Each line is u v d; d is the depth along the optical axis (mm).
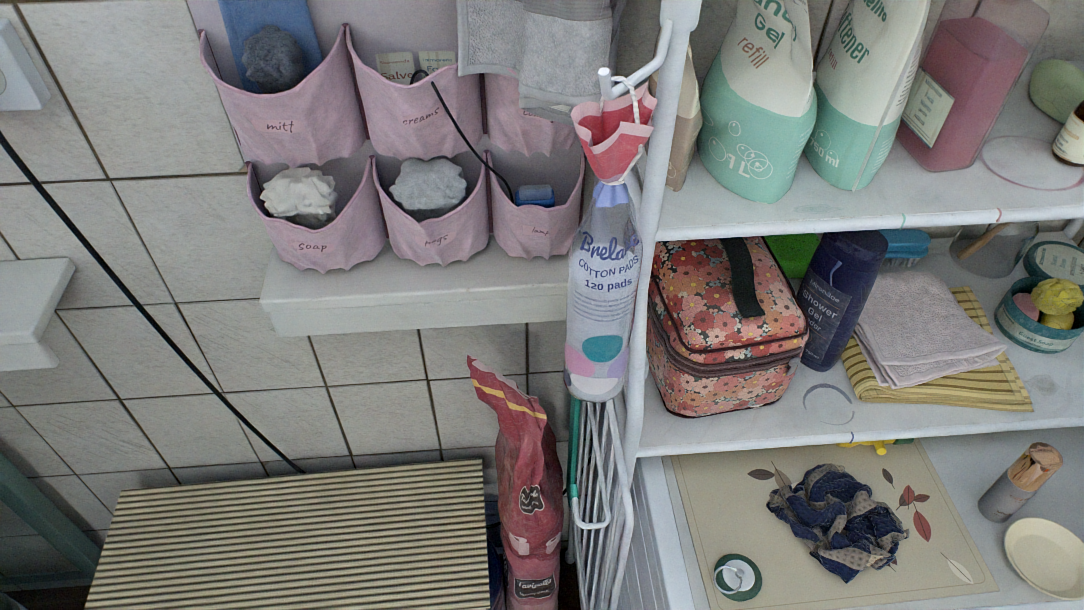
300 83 658
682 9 456
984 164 663
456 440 1277
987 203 626
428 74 669
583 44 572
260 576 1124
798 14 517
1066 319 830
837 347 782
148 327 1007
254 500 1211
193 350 1050
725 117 600
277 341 1050
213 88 754
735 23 617
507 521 1057
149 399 1126
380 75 663
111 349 1035
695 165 663
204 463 1268
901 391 786
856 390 790
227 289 966
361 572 1128
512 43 658
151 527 1180
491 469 1359
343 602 1097
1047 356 837
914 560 729
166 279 944
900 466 801
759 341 685
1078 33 786
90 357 1046
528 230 813
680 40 476
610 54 729
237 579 1122
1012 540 738
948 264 940
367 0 693
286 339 1048
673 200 629
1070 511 768
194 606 1094
